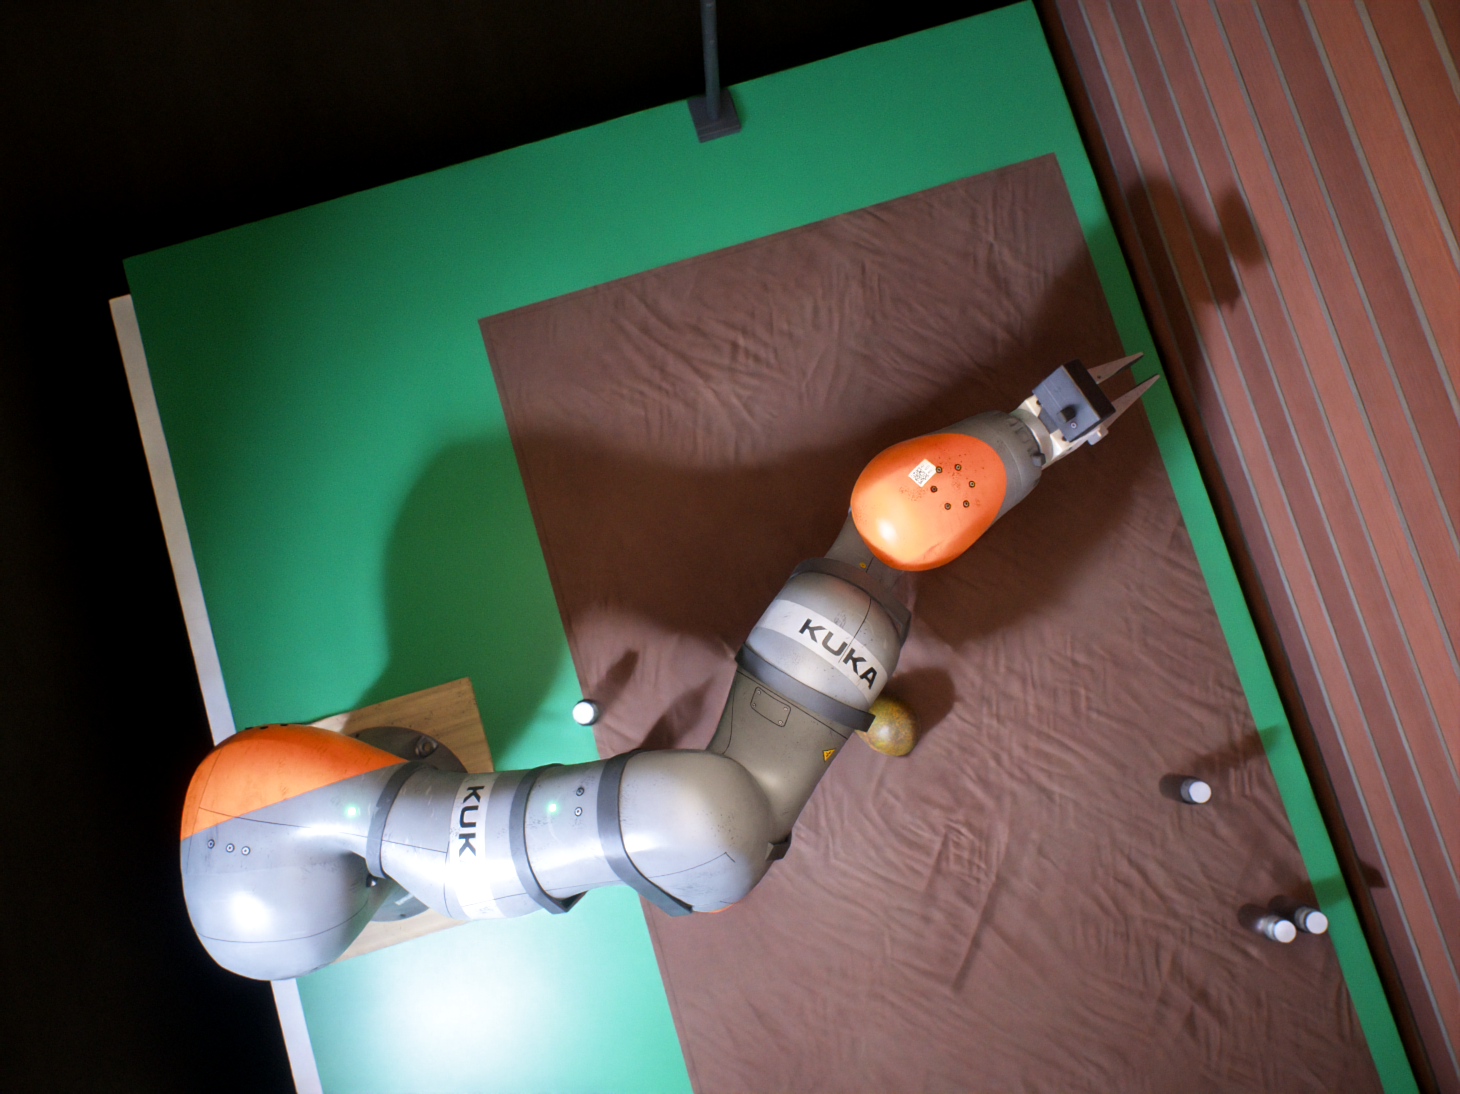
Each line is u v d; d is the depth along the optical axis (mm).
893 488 1170
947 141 1668
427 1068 1517
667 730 1567
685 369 1630
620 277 1649
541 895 1083
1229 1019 1510
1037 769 1554
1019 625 1578
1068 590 1584
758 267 1647
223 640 1591
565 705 1574
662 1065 1513
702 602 1588
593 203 1664
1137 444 1608
